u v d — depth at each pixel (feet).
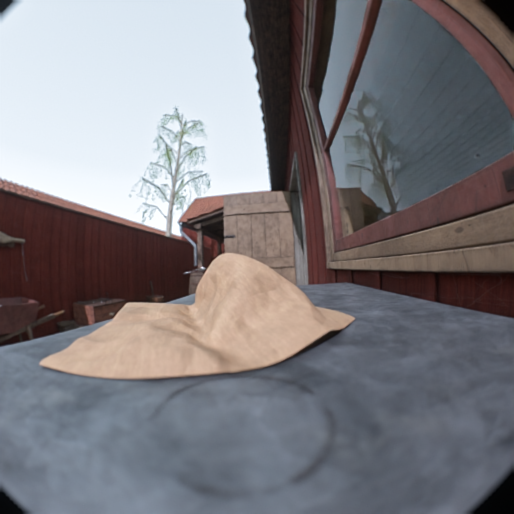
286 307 0.615
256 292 0.669
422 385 0.219
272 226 8.692
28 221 5.046
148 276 14.267
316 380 0.332
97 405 0.214
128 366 0.349
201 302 0.912
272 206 8.703
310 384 0.321
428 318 0.529
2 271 3.737
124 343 0.437
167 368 0.359
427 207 0.787
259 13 2.305
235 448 0.176
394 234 1.163
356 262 1.773
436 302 0.724
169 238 17.844
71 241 7.543
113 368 0.335
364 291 1.354
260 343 0.483
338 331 0.600
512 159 0.210
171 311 0.895
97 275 9.242
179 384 0.332
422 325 0.485
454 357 0.251
